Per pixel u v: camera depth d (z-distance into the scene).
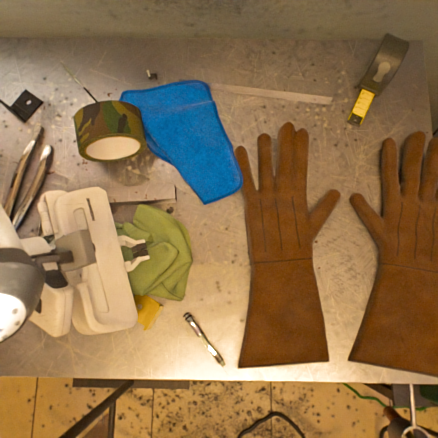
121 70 0.710
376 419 1.369
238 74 0.679
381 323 0.600
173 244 0.620
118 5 0.678
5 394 1.396
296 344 0.586
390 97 0.695
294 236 0.616
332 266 0.634
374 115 0.688
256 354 0.585
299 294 0.602
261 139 0.653
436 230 0.622
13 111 0.650
